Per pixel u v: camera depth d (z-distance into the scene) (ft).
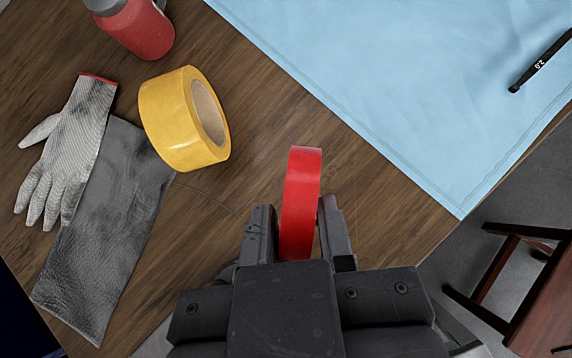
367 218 1.092
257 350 0.236
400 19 1.154
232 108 1.250
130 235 1.264
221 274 1.106
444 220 1.041
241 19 1.289
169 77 0.929
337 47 1.190
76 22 1.470
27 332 1.621
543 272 2.251
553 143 3.456
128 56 1.385
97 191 1.321
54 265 1.320
